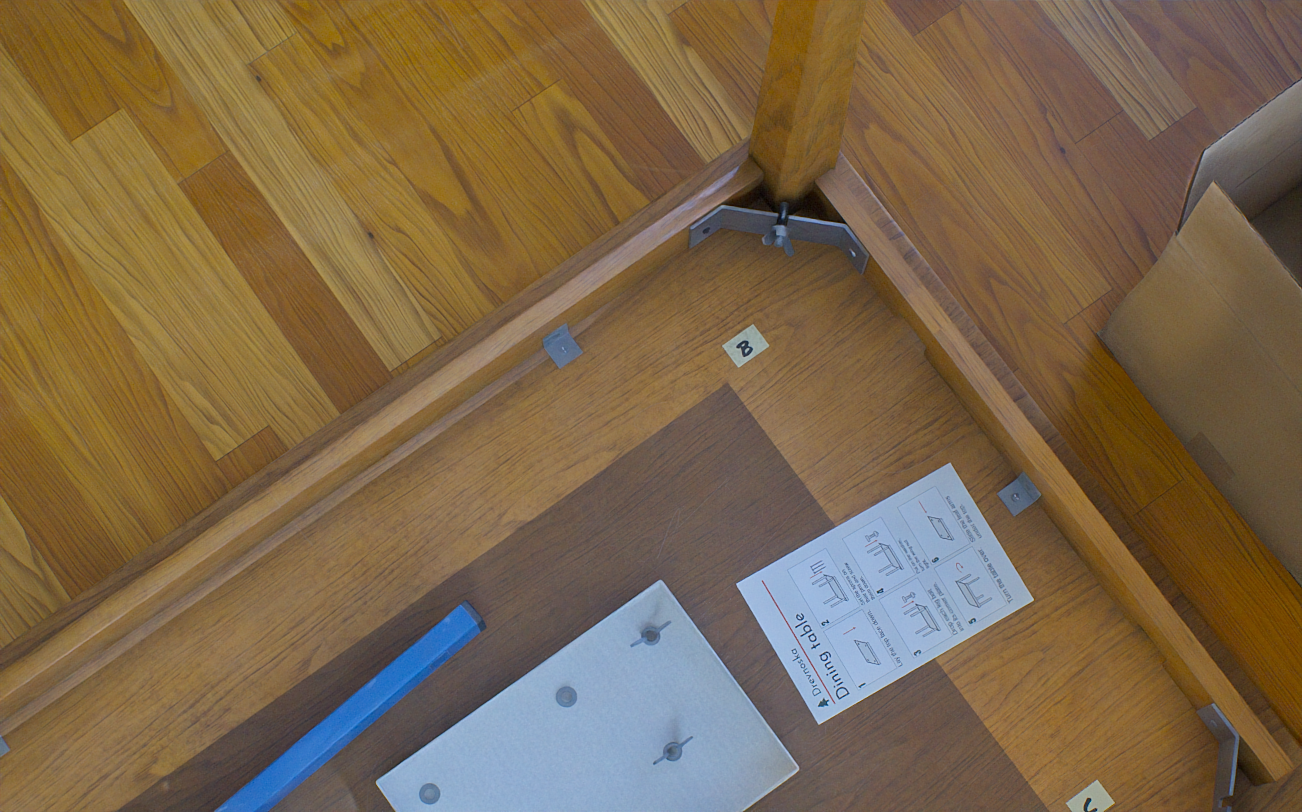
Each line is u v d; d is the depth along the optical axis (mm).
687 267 2112
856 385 2091
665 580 2053
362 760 2018
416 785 2012
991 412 2019
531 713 2026
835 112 1916
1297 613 2073
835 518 2066
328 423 2083
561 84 2171
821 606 2048
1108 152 2161
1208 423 2009
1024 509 2068
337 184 2149
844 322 2103
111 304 2124
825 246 2117
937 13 2188
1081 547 2034
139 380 2110
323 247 2137
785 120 1911
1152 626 1991
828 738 2025
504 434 2079
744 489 2070
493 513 2064
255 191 2147
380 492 2067
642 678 2033
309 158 2154
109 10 2183
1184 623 1978
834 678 2035
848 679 2035
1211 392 1958
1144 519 2090
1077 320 2127
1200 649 1973
